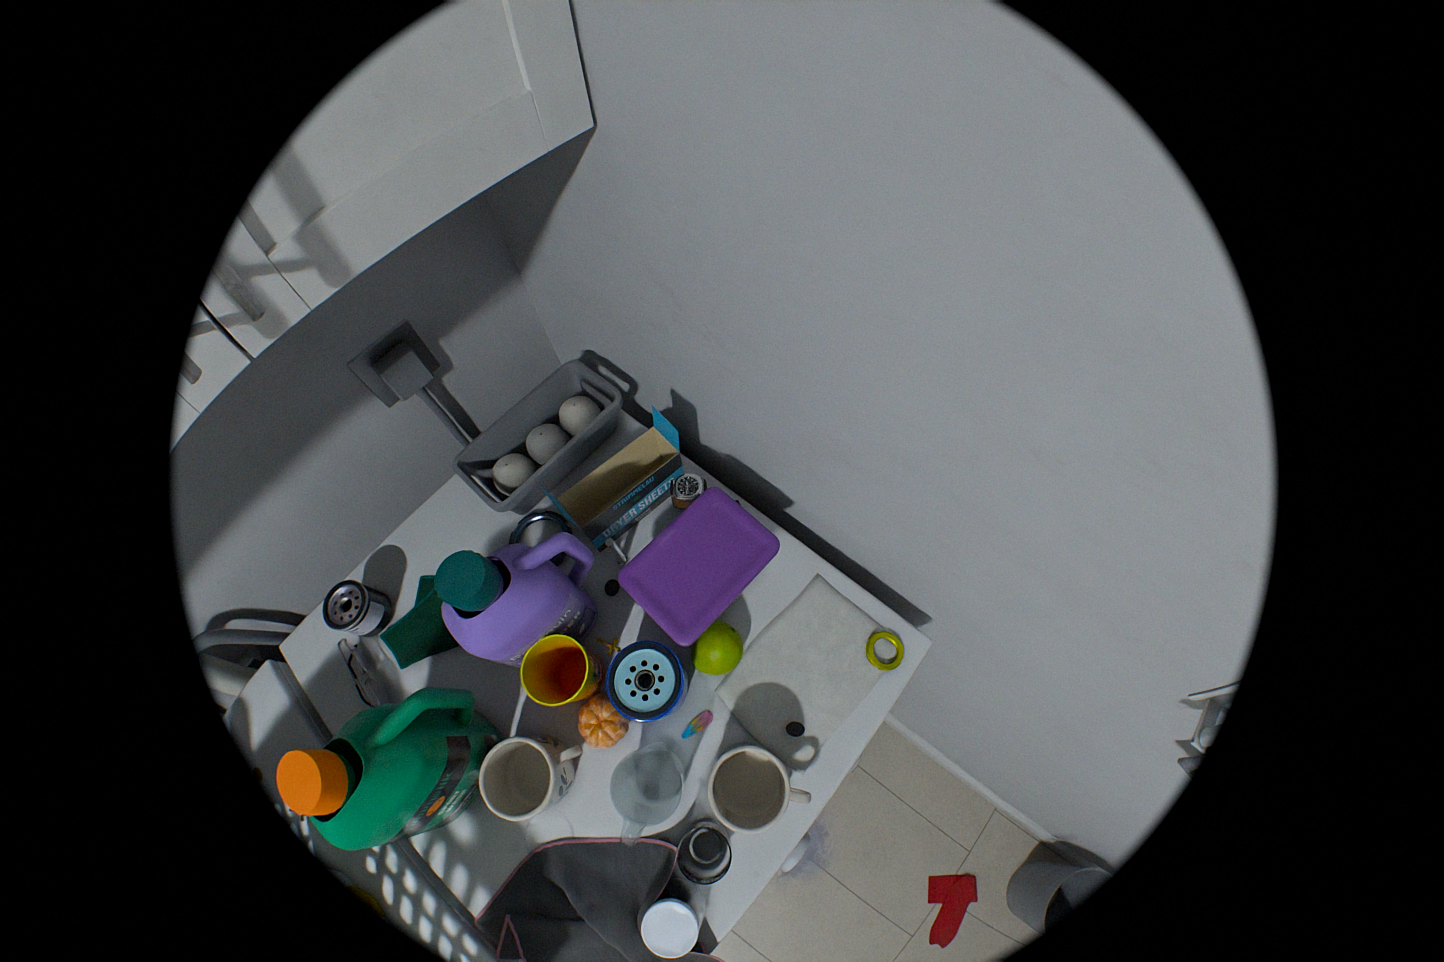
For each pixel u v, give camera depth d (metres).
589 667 0.553
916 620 0.772
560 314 0.838
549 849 0.555
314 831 0.550
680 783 0.597
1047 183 0.229
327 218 0.290
